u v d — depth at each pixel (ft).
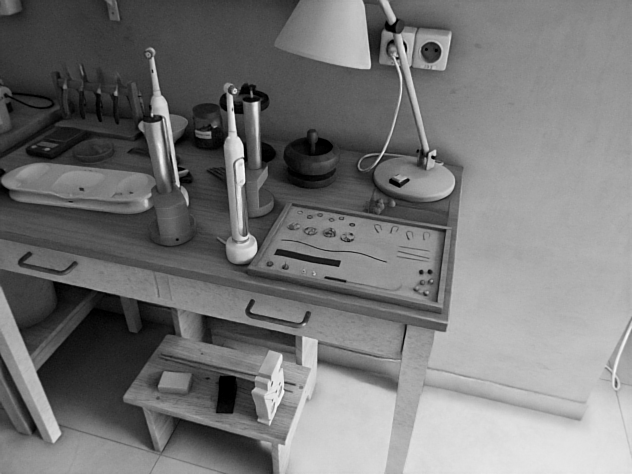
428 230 2.961
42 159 3.594
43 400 4.237
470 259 4.123
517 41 3.139
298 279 2.563
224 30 3.603
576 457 4.475
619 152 3.345
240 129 4.021
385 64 3.434
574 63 3.123
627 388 5.083
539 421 4.759
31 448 4.435
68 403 4.807
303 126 3.858
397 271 2.657
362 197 3.276
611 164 3.402
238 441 4.530
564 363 4.465
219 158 3.662
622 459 4.469
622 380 5.161
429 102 3.498
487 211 3.842
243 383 4.039
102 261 2.930
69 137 3.742
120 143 3.821
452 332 4.613
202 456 4.409
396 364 5.012
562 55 3.116
